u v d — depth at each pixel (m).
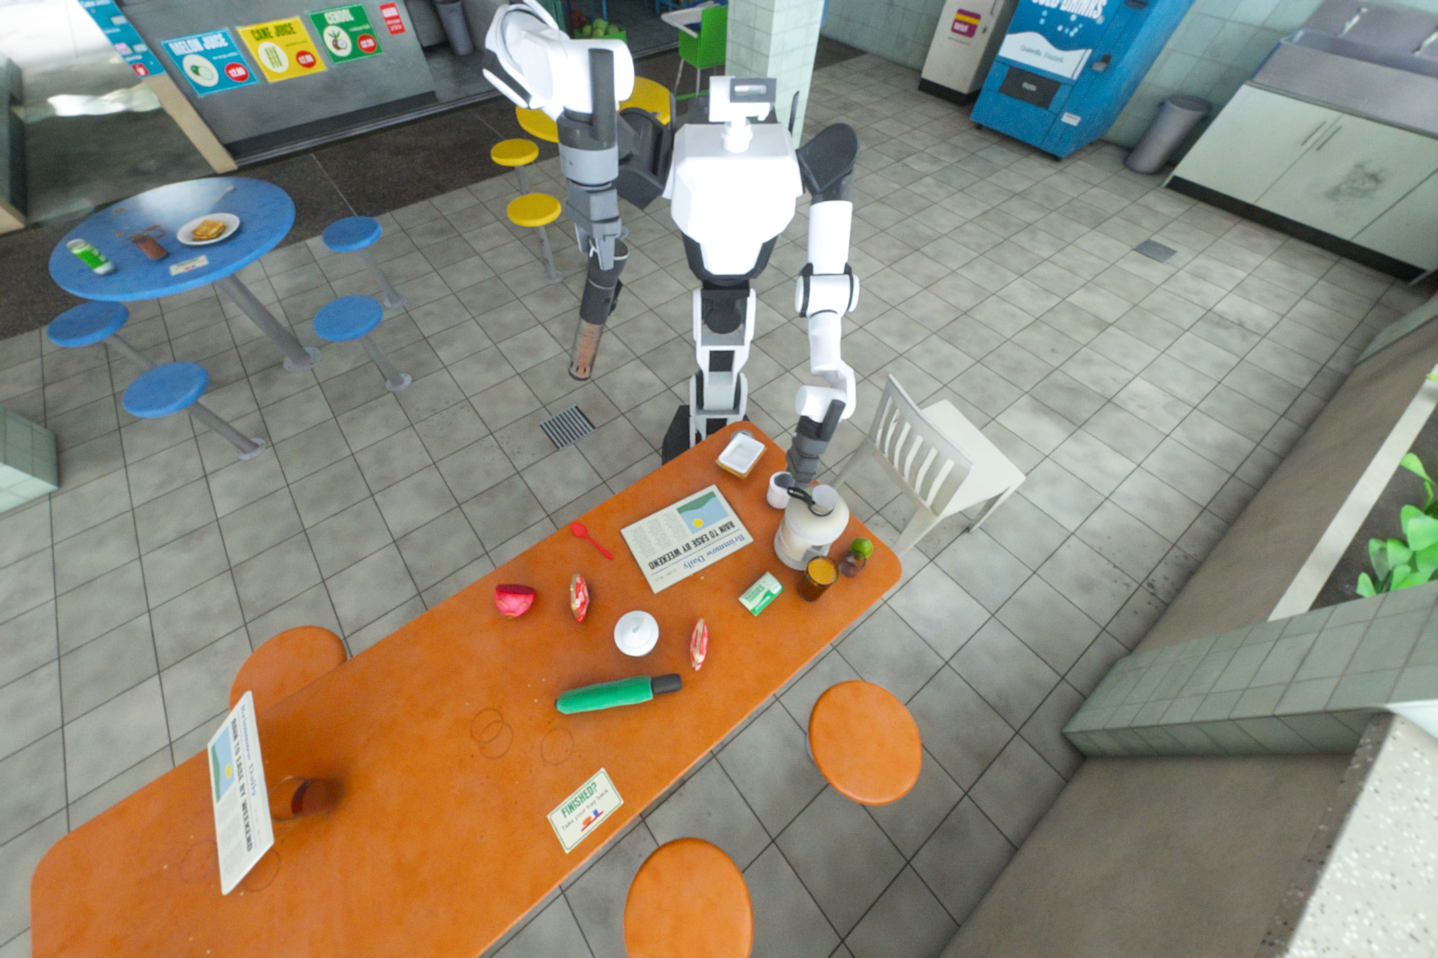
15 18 5.770
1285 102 2.939
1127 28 3.085
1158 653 1.592
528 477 2.206
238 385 2.521
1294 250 3.146
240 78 3.604
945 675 1.740
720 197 0.972
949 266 3.062
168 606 1.885
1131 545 2.014
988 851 1.467
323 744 0.971
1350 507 1.543
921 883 1.427
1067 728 1.623
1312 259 3.092
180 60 3.382
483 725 0.988
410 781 0.936
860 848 1.472
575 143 0.669
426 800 0.919
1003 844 1.476
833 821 1.508
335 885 0.852
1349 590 1.461
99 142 4.019
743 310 1.313
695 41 3.333
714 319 1.312
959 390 2.489
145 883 0.854
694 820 1.511
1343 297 2.886
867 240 3.220
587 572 1.167
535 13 0.695
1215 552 1.954
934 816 1.514
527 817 0.905
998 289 2.935
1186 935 0.901
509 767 0.948
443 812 0.909
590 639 1.081
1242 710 1.111
